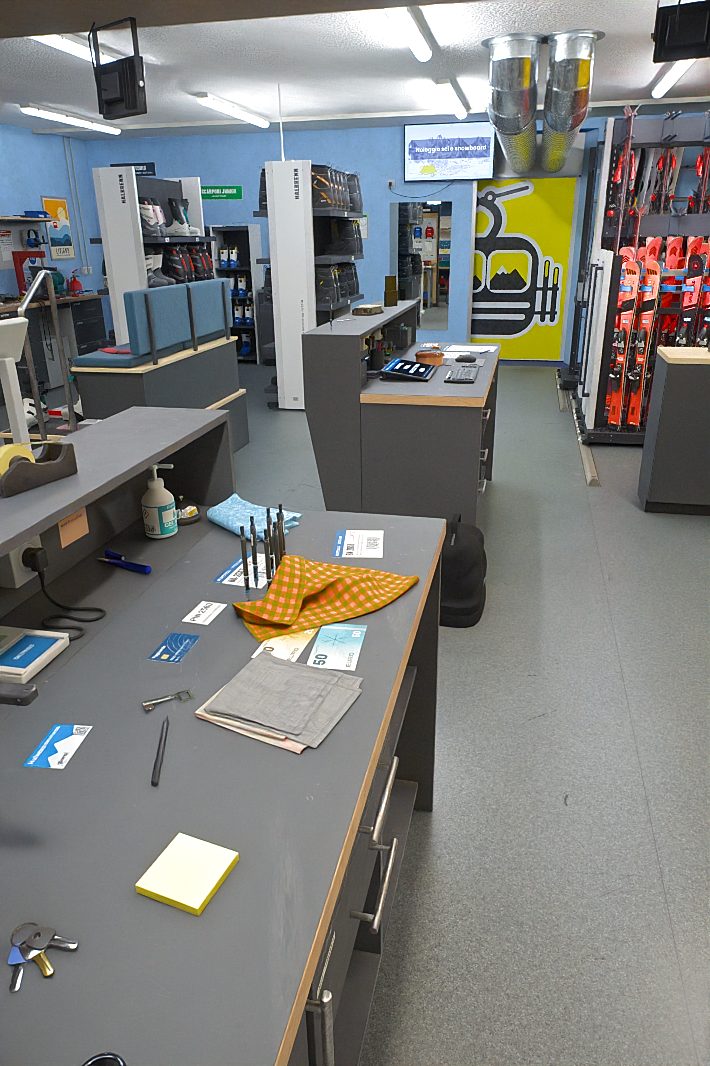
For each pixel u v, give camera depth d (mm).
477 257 8729
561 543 3755
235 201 8763
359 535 1613
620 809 2022
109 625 1255
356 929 1098
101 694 1065
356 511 3280
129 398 4145
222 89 5927
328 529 1652
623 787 2102
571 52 4400
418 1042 1446
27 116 7100
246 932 698
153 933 698
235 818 835
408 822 1854
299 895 736
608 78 5705
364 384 3214
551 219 8402
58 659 1156
